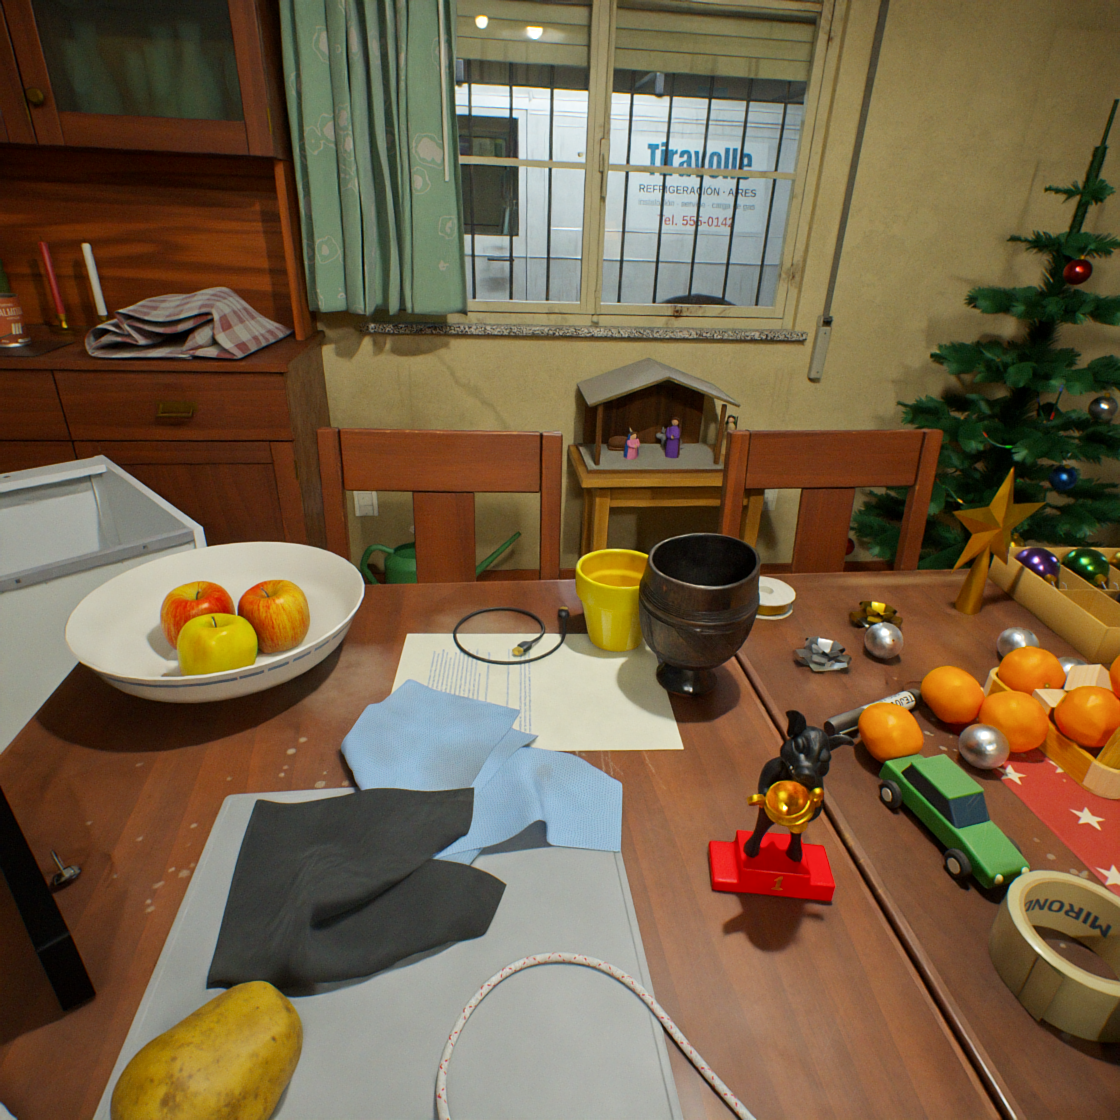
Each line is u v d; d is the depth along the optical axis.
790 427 2.406
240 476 1.768
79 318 1.961
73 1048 0.436
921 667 0.846
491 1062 0.437
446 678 0.788
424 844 0.563
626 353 2.225
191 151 1.611
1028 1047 0.460
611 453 2.202
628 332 2.163
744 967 0.501
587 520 2.336
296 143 1.733
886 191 2.110
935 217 2.161
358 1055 0.438
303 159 1.757
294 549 0.891
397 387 2.183
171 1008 0.458
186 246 1.917
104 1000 0.463
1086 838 0.618
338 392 2.167
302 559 0.889
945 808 0.590
